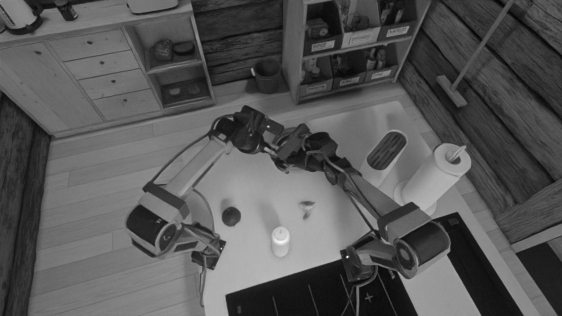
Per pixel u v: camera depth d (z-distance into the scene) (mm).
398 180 1099
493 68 1727
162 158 2217
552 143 1510
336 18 2060
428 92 2299
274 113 2443
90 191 2076
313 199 1059
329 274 927
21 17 1584
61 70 1837
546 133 1526
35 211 1933
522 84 1591
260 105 2487
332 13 2101
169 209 582
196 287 1756
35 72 1801
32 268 1786
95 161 2202
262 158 1147
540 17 1419
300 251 964
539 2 1410
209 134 688
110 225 1949
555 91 1442
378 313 871
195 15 2069
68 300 1717
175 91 2373
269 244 976
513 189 1781
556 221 1575
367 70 2423
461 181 2123
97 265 1819
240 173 1112
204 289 904
